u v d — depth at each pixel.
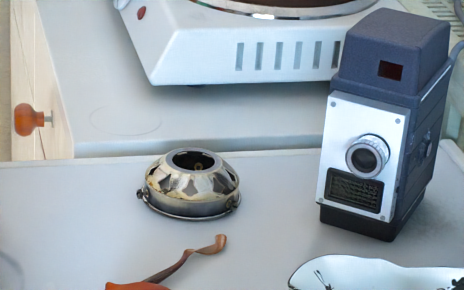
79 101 0.915
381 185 0.730
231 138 0.882
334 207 0.767
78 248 0.730
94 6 1.103
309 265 0.573
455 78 0.924
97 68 0.975
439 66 0.756
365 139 0.712
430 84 0.735
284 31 0.922
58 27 1.048
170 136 0.874
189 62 0.914
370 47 0.715
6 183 0.795
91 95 0.927
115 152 0.863
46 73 1.070
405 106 0.718
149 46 0.938
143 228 0.757
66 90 0.931
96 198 0.787
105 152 0.861
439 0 1.036
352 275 0.585
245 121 0.907
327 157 0.742
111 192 0.796
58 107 0.940
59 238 0.739
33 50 1.197
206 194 0.767
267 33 0.919
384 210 0.739
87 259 0.720
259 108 0.930
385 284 0.597
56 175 0.811
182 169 0.774
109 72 0.969
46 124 1.091
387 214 0.740
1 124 1.618
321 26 0.930
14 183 0.796
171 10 0.934
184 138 0.873
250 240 0.755
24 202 0.775
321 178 0.750
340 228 0.778
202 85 0.955
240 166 0.844
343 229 0.777
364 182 0.734
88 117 0.891
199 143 0.877
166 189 0.768
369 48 0.716
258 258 0.736
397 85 0.717
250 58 0.925
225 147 0.884
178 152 0.795
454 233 0.784
